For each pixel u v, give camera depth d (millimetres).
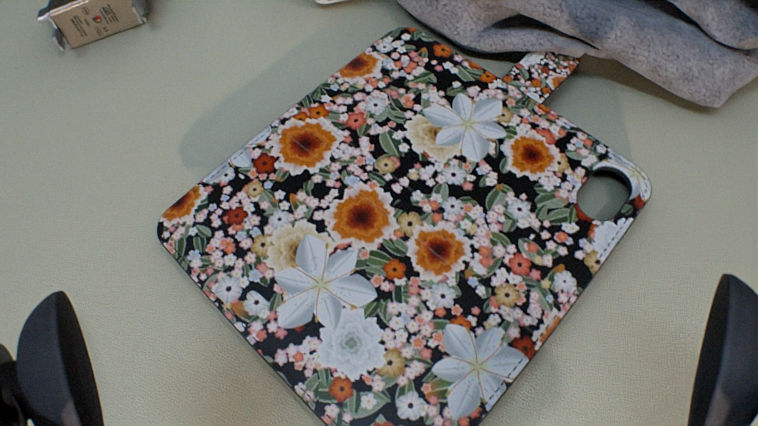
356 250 181
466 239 181
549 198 187
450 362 159
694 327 169
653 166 205
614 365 165
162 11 275
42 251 201
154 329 181
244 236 186
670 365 164
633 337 170
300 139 207
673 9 225
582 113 221
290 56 248
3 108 247
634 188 187
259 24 262
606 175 204
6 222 209
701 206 194
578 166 193
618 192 199
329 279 176
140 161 221
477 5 222
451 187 192
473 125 206
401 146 203
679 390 159
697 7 206
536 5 206
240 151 206
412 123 208
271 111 231
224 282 177
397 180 195
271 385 169
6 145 233
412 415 152
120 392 170
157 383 171
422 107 212
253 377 171
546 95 212
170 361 175
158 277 192
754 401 79
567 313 176
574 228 180
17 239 204
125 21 264
